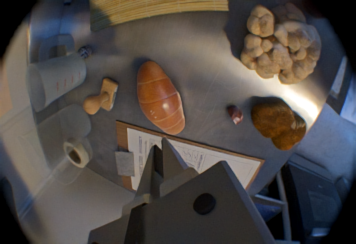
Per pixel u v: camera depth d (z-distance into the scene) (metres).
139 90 0.244
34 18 0.180
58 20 0.249
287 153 0.272
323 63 0.172
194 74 0.255
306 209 0.651
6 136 0.232
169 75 0.267
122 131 0.353
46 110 0.343
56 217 0.351
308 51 0.142
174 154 0.096
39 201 0.360
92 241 0.052
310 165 1.065
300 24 0.127
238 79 0.239
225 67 0.236
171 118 0.254
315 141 1.072
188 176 0.066
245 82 0.237
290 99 0.225
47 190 0.405
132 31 0.242
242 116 0.260
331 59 0.161
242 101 0.254
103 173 0.470
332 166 1.103
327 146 1.043
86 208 0.424
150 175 0.093
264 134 0.236
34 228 0.280
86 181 0.502
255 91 0.239
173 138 0.324
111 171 0.449
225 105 0.266
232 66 0.232
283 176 0.981
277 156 0.282
